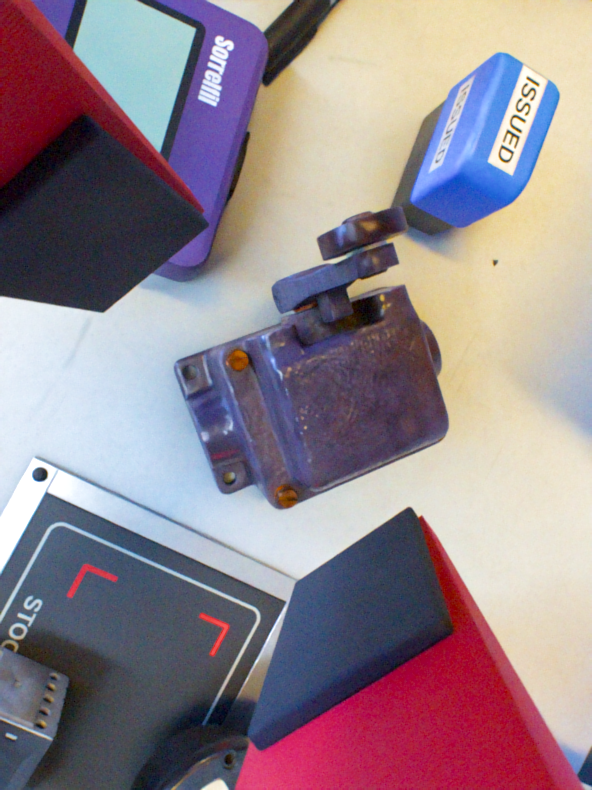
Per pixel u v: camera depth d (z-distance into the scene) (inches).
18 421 10.00
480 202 9.36
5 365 9.87
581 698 13.71
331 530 11.68
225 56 8.52
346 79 10.92
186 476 10.83
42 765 10.51
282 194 10.81
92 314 10.15
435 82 11.38
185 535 10.81
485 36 11.56
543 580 13.12
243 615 11.23
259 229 10.76
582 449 13.07
